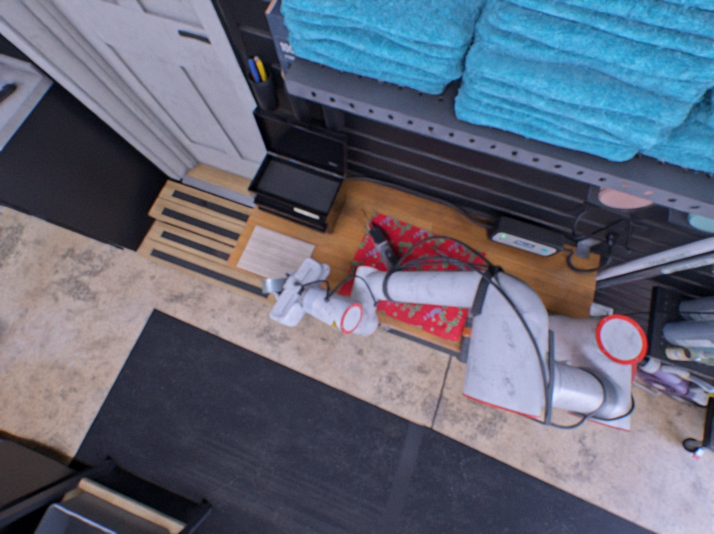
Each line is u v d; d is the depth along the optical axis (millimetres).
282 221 996
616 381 648
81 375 1768
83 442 1672
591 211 805
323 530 1559
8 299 1888
